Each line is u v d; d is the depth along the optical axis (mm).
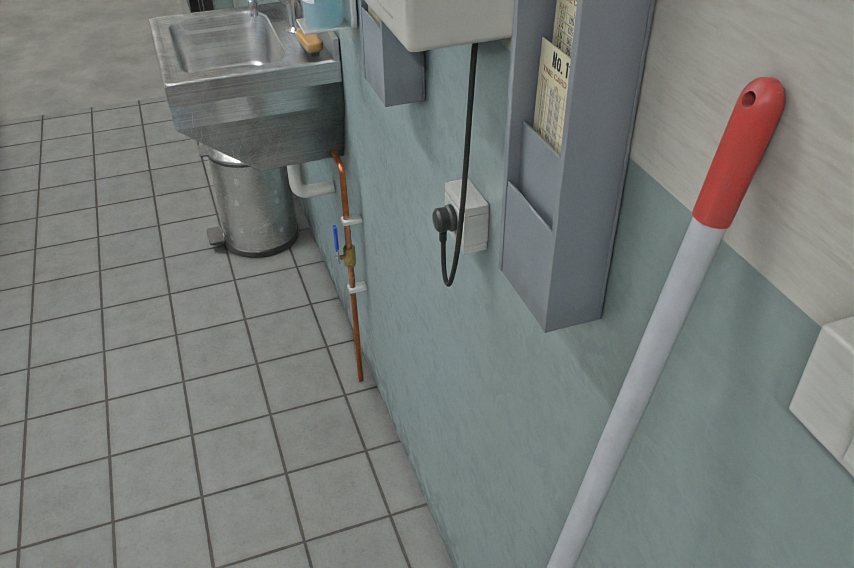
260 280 2474
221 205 2486
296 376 2144
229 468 1903
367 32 1145
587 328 813
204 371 2162
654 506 759
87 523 1786
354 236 1946
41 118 3358
